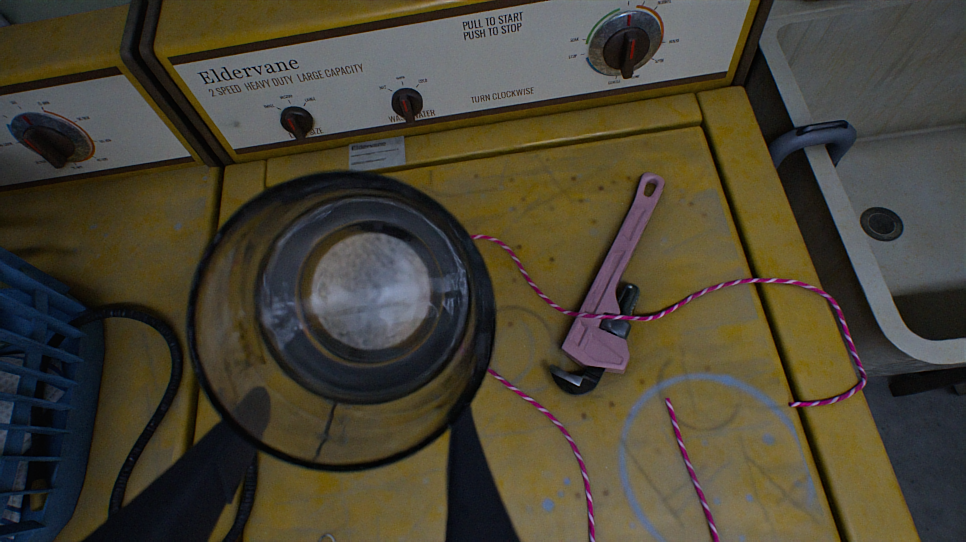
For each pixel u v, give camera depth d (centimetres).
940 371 115.2
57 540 53.1
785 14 75.3
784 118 73.2
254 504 51.9
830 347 51.0
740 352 51.7
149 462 55.0
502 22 55.5
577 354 51.5
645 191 59.9
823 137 64.6
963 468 123.6
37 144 61.2
